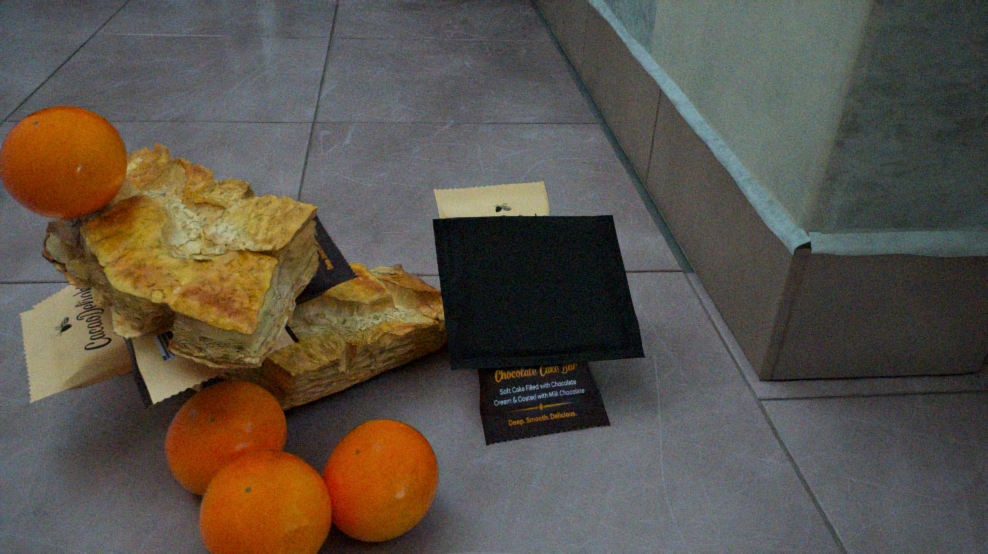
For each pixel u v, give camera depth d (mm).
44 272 602
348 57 1057
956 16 420
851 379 540
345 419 485
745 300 551
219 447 405
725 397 518
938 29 423
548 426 484
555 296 505
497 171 786
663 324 583
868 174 465
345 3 1282
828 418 506
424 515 400
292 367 445
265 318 379
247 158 784
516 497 440
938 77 437
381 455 391
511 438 476
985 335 531
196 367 398
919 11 416
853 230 484
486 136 858
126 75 961
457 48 1112
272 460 384
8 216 669
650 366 541
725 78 594
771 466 468
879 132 451
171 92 922
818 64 463
